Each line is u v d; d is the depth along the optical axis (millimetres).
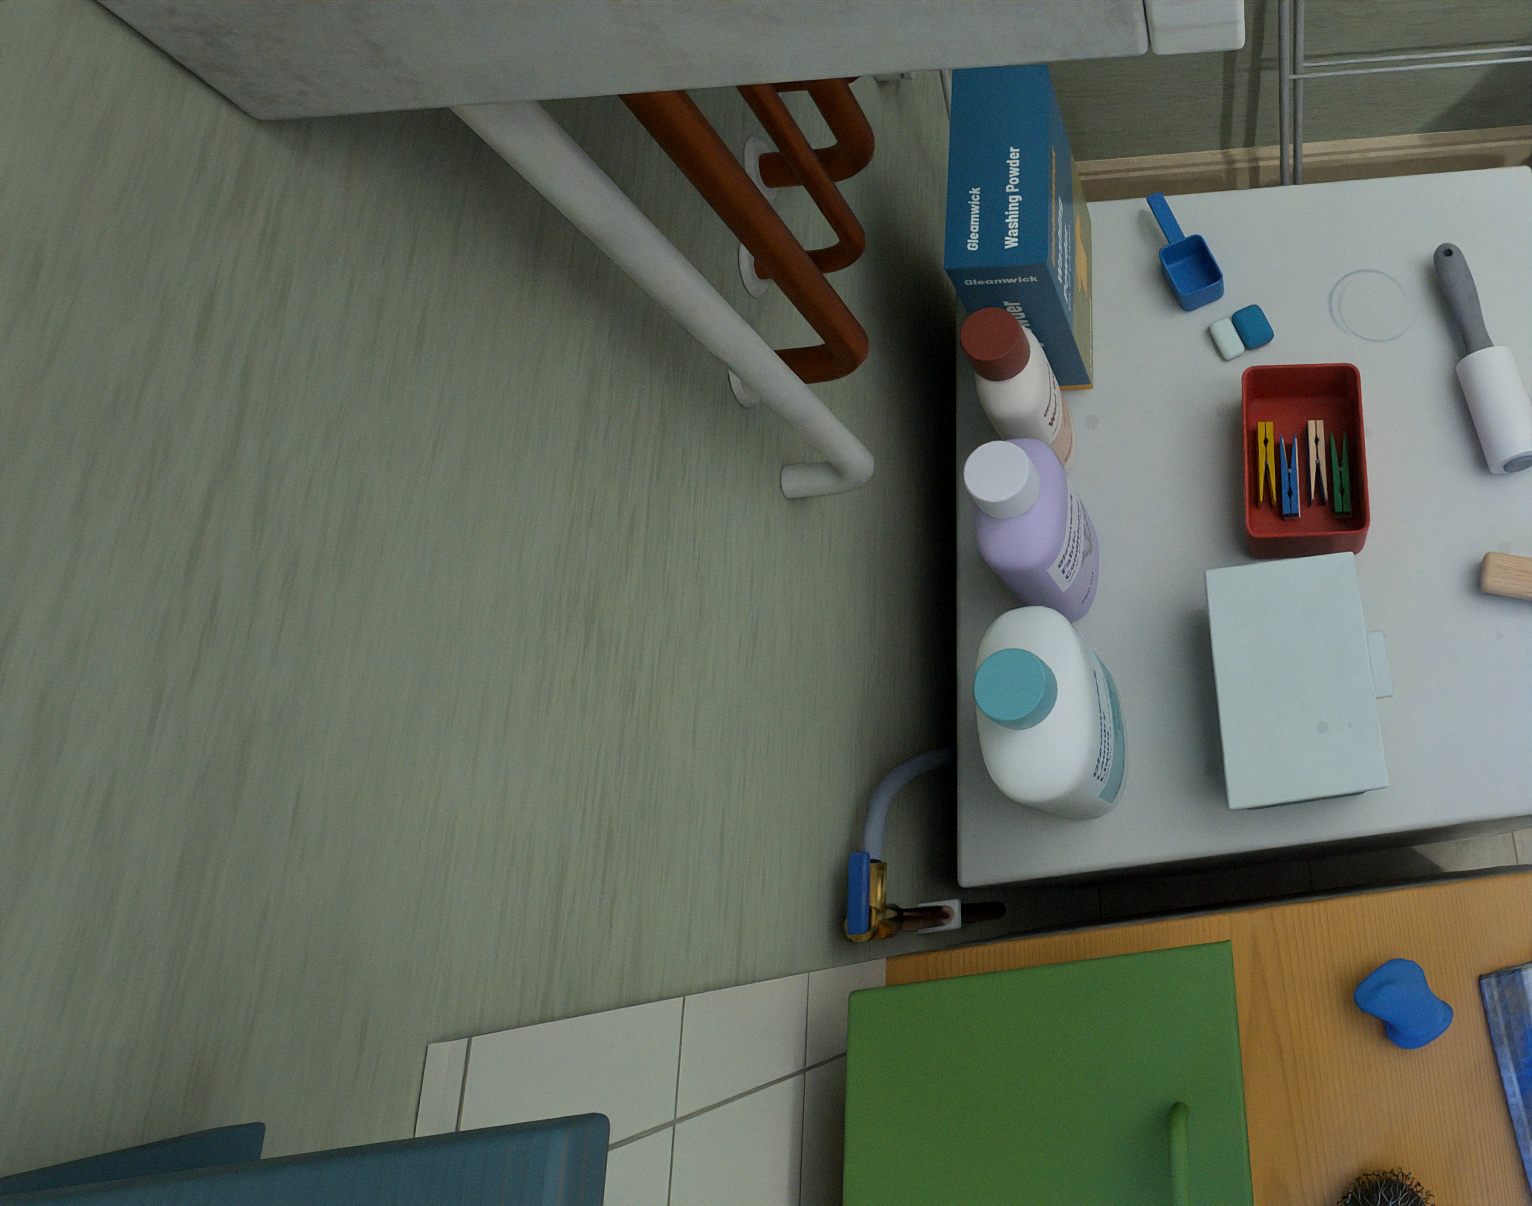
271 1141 315
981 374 820
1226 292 1064
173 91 316
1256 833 888
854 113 676
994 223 825
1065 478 819
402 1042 365
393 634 378
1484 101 1954
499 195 458
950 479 1132
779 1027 617
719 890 582
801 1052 641
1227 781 815
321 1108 332
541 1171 206
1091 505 982
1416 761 913
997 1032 613
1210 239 1085
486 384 438
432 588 399
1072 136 1903
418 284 406
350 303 374
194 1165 276
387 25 311
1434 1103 772
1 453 263
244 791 317
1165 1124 600
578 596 485
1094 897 1645
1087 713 720
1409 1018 757
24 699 263
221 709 313
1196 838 885
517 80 336
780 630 689
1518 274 1083
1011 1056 609
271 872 323
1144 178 2013
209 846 305
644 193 576
